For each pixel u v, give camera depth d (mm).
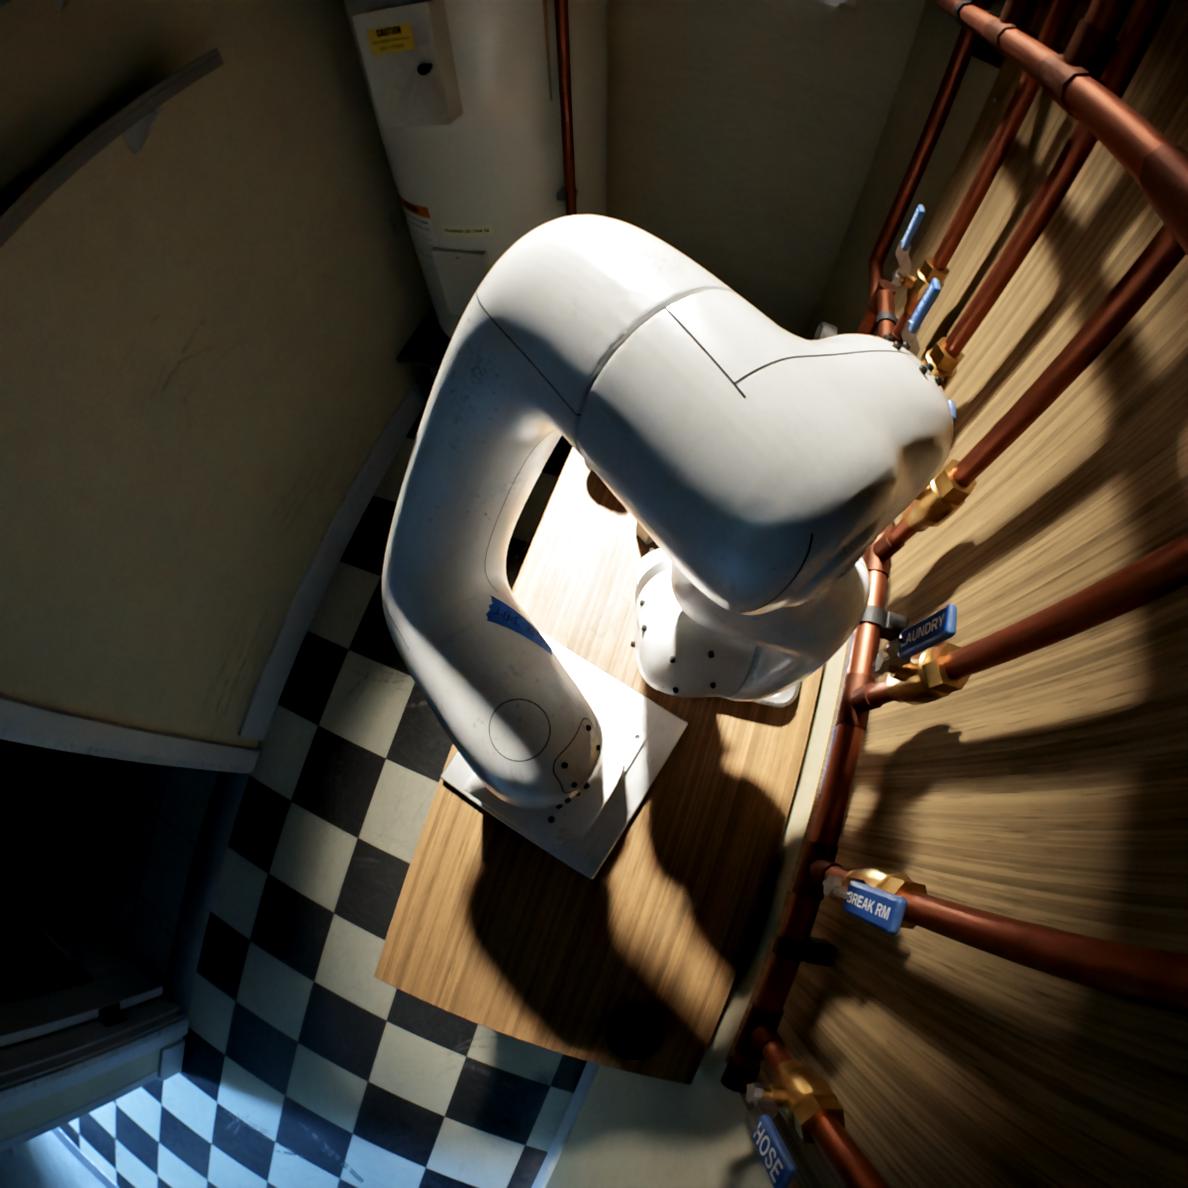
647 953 459
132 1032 741
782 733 537
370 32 482
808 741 574
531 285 152
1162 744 117
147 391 676
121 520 704
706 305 135
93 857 1111
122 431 651
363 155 915
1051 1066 96
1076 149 148
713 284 143
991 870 190
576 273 145
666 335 133
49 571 565
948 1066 145
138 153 430
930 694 258
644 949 461
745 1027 287
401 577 268
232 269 749
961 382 364
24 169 264
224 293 758
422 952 455
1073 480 206
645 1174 393
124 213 470
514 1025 429
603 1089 786
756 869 488
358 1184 805
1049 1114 82
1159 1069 54
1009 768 208
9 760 1190
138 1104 783
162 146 463
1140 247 142
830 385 129
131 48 291
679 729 529
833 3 582
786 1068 218
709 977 449
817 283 1318
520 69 608
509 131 719
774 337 134
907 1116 146
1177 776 105
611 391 142
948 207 415
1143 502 151
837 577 143
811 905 311
